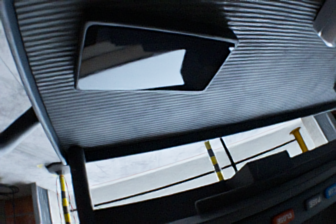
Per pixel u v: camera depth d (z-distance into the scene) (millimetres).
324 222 202
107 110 242
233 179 276
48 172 2135
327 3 196
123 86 196
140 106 255
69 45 161
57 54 163
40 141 1670
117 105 241
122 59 171
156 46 172
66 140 261
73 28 151
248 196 213
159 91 217
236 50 230
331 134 2626
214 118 333
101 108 236
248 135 2977
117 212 251
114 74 181
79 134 260
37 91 184
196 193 286
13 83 1130
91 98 218
